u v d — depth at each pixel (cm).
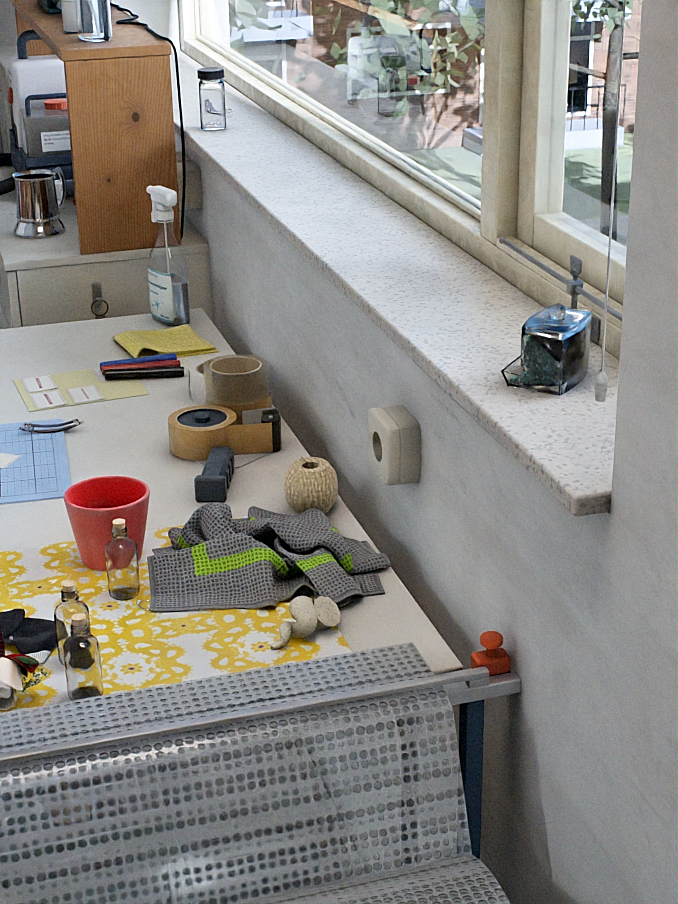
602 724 146.2
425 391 184.2
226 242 284.1
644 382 128.5
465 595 179.8
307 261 229.5
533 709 163.3
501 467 163.1
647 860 140.4
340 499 212.6
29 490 216.3
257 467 223.2
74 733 160.0
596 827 150.9
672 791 133.5
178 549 196.3
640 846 141.5
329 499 206.6
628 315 129.7
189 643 176.6
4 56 383.7
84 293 296.7
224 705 164.5
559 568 151.4
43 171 308.5
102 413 244.0
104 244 294.0
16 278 291.9
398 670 170.6
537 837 167.2
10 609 184.7
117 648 175.8
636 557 134.3
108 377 256.9
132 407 246.2
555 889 164.0
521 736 167.9
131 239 295.2
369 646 175.6
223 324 296.8
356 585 185.1
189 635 178.3
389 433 186.9
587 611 146.2
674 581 128.0
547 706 159.3
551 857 163.9
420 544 194.0
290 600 185.8
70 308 297.0
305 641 176.6
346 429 220.7
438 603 190.0
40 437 234.3
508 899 179.1
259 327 266.7
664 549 129.0
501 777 175.9
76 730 160.5
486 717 178.3
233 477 220.1
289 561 187.8
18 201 304.4
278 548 190.3
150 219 294.8
